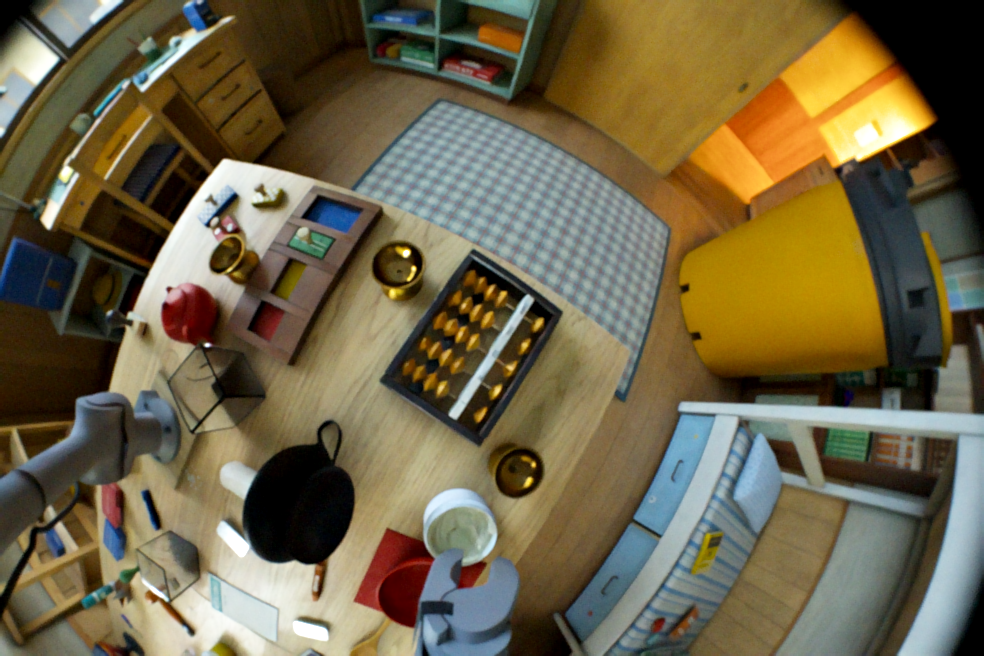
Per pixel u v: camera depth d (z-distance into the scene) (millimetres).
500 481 270
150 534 281
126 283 720
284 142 930
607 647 754
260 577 293
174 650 292
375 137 960
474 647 115
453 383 293
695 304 981
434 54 754
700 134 603
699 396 1111
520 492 267
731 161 1060
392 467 294
